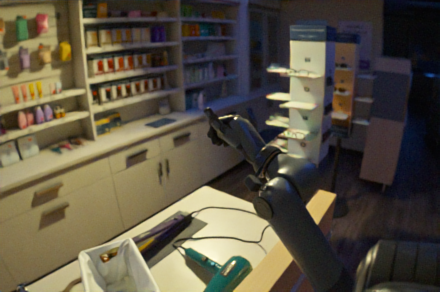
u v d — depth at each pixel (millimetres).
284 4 3627
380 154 2605
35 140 1748
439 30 6404
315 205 790
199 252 777
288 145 1585
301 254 399
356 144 3549
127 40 2116
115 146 1944
